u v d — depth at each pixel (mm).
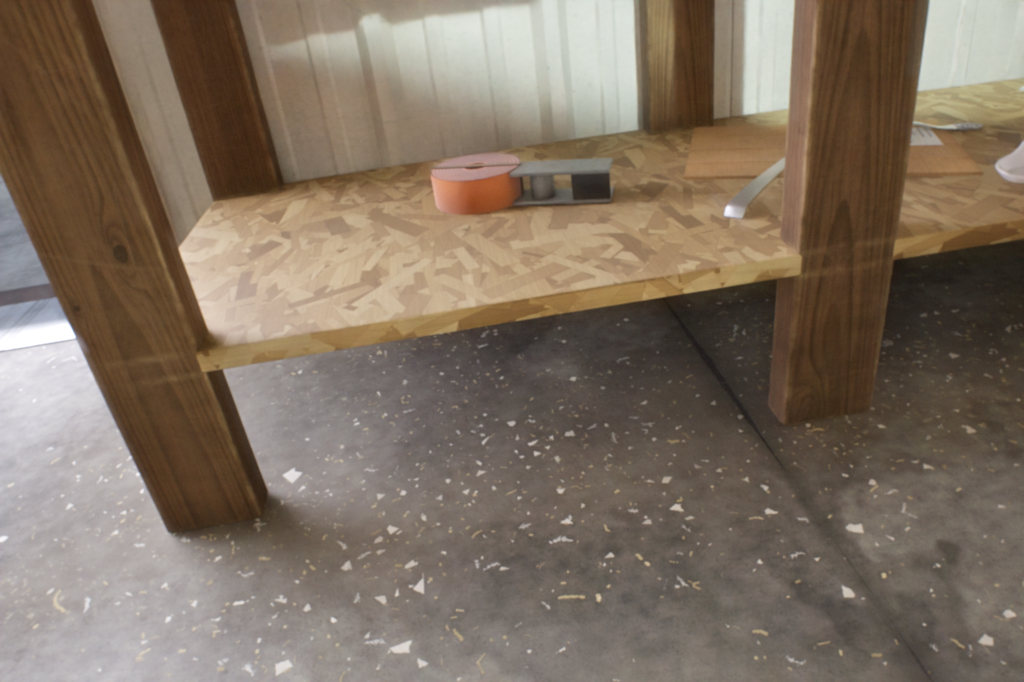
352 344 588
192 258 762
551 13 928
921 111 930
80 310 544
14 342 1060
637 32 971
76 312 544
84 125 481
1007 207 636
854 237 599
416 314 585
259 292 661
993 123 854
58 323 1101
